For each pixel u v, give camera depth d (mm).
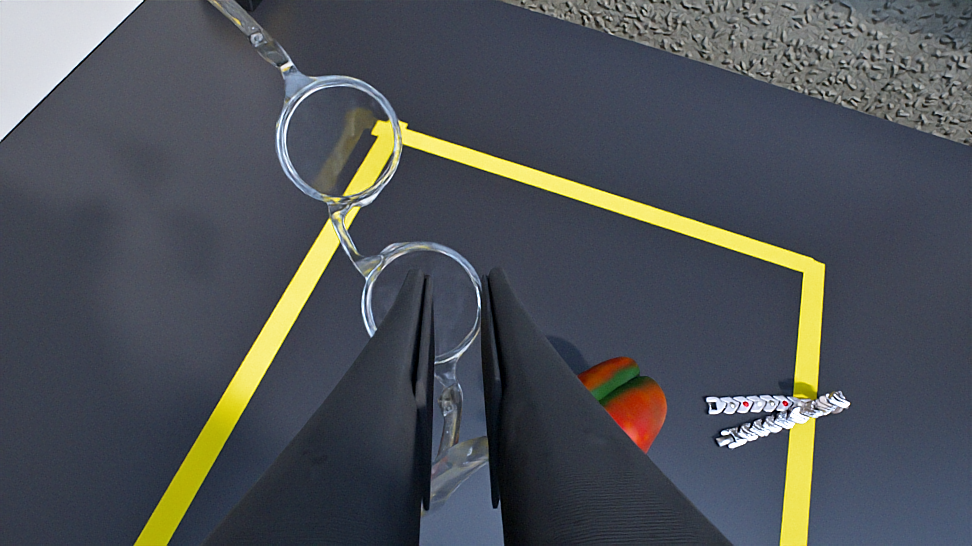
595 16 876
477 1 715
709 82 684
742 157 631
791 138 652
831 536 446
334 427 68
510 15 708
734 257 565
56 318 470
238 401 452
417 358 88
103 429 433
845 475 470
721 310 535
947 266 586
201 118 585
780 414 486
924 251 592
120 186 537
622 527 55
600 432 67
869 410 500
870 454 481
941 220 615
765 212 596
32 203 519
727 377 503
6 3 510
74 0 574
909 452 485
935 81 793
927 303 561
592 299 527
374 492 60
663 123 644
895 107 841
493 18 702
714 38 845
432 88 636
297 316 492
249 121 589
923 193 632
